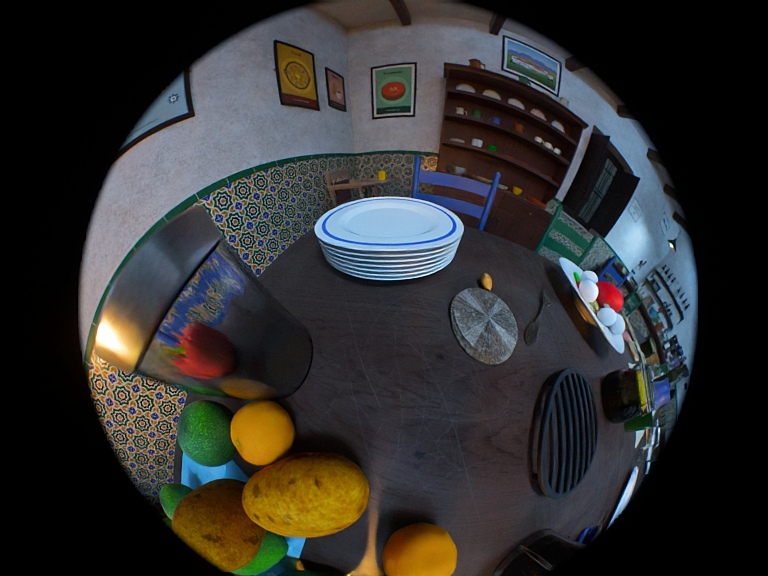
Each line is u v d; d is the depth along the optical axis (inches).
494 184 13.93
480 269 8.31
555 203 30.24
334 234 6.37
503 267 8.64
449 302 6.68
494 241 11.19
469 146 28.66
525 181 31.84
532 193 33.97
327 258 7.22
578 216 27.70
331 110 20.91
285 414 3.11
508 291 7.18
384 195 64.52
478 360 4.85
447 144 32.06
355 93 19.55
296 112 13.20
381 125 33.30
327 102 17.11
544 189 28.95
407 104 23.10
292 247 10.45
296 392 4.23
